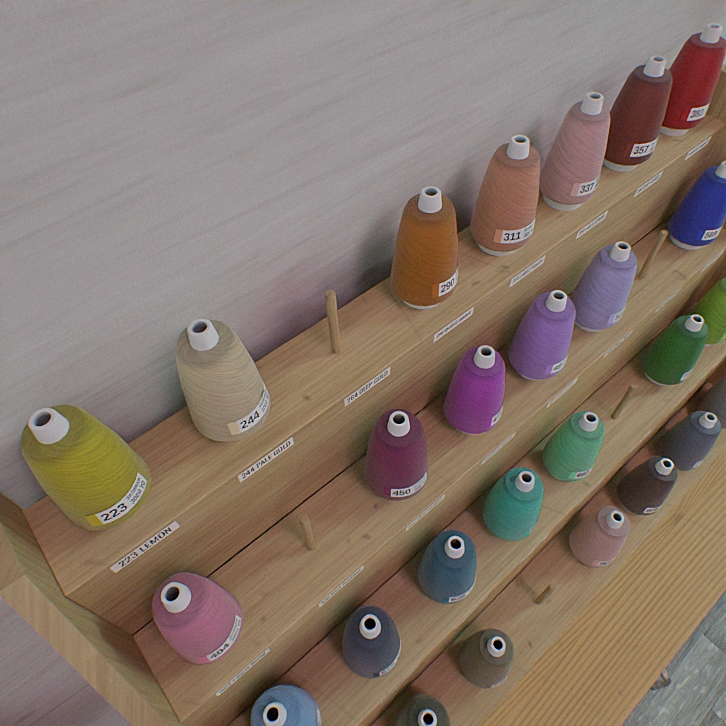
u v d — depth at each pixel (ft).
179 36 0.981
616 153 1.954
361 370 1.523
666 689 4.351
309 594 1.563
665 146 2.107
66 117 0.941
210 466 1.362
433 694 2.105
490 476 2.050
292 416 1.441
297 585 1.578
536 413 1.910
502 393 1.699
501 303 1.798
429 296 1.567
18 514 1.271
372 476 1.631
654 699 4.314
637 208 2.113
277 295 1.583
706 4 2.220
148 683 1.360
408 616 1.896
